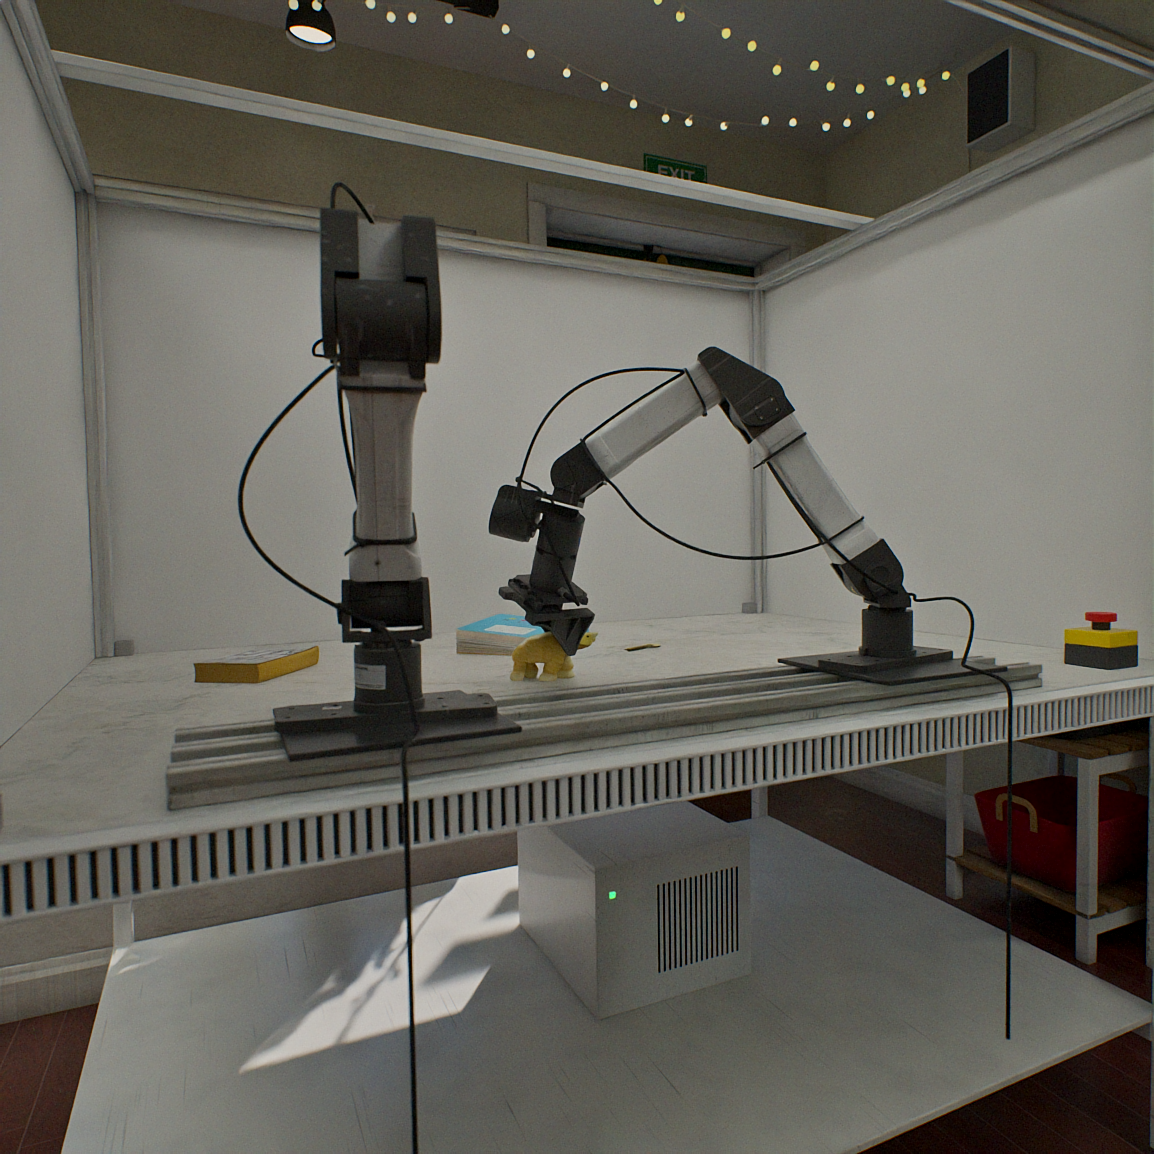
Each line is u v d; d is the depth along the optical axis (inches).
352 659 53.75
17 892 20.75
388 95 93.84
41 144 44.16
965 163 98.28
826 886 64.93
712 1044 45.00
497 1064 43.60
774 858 70.73
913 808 108.54
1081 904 69.04
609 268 72.53
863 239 66.36
